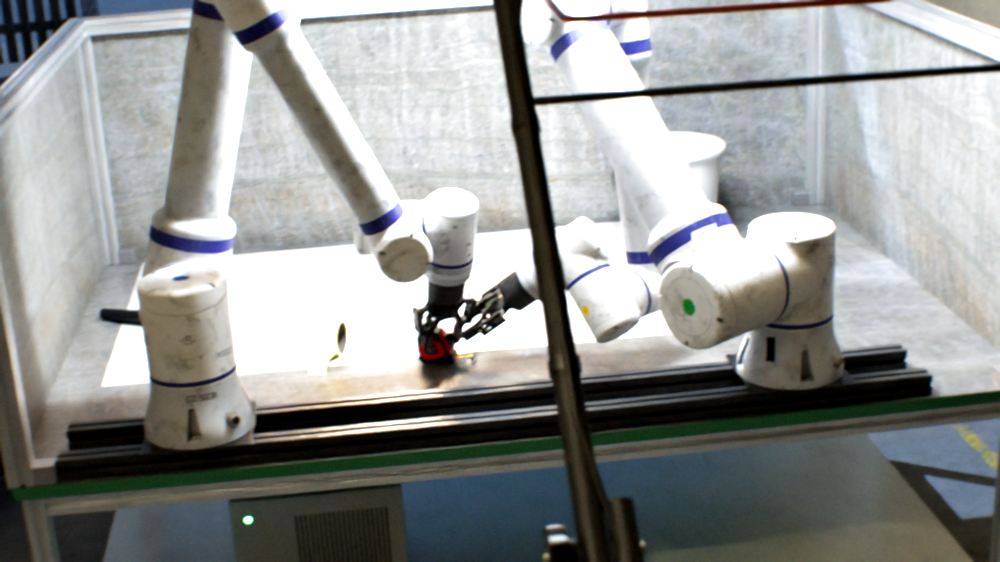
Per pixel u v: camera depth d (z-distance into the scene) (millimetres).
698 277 2508
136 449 2603
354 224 2822
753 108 3860
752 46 3806
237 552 3097
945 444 4145
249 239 3810
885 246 3497
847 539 3217
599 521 1049
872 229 3575
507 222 3879
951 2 4190
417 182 3815
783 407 2703
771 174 3924
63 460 2568
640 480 3545
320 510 3088
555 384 1104
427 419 2658
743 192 3931
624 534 1044
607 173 3869
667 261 2566
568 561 1030
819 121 3857
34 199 2971
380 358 3054
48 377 2955
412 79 3728
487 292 3014
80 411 2871
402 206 2673
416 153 3791
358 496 3088
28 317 2821
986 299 2948
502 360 3011
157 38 3618
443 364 3007
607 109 2629
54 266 3118
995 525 2872
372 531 3118
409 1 3634
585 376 2806
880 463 3554
